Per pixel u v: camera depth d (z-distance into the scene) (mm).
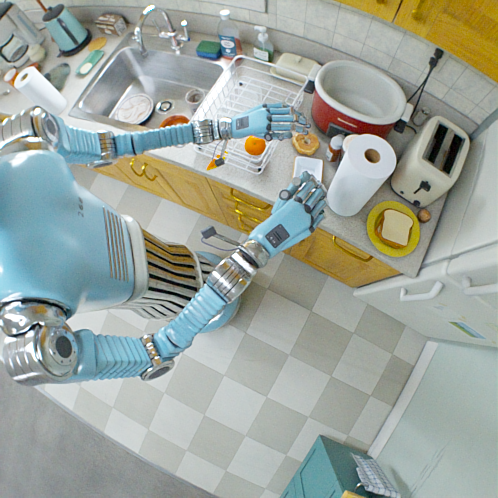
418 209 855
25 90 721
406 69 695
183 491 1885
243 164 886
